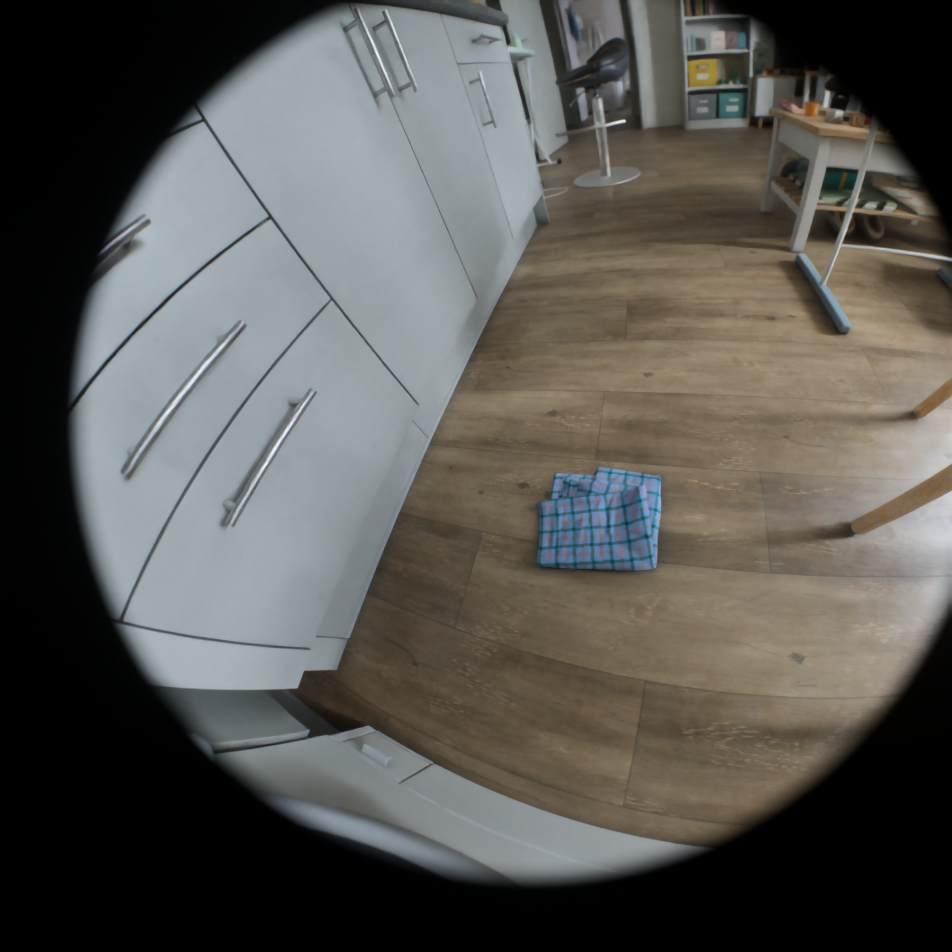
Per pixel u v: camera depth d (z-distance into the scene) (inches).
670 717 14.09
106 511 7.14
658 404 26.79
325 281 16.49
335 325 17.57
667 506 21.53
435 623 20.75
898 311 24.73
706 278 35.52
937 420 17.63
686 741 13.07
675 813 10.83
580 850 9.01
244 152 10.45
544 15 105.98
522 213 44.82
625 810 11.59
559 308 39.08
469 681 17.92
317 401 16.83
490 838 9.08
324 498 17.46
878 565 14.59
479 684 17.69
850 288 28.50
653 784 12.12
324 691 19.00
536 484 25.44
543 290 42.72
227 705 11.03
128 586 7.54
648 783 12.22
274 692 18.13
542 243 52.66
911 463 16.96
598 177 69.45
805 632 14.31
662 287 36.48
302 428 15.98
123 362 7.72
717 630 16.11
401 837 6.58
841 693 11.61
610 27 161.64
